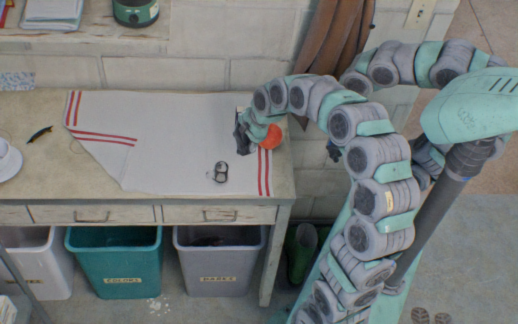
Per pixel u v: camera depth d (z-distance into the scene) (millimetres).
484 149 980
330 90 1063
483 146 969
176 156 1668
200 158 1671
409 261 1335
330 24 1470
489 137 955
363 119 999
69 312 2235
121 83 1805
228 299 2320
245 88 1853
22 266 1959
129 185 1591
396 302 1445
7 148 1577
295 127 2032
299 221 2546
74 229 1955
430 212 1163
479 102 880
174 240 1913
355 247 1011
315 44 1503
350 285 1059
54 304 2251
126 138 1694
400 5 1607
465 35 3524
